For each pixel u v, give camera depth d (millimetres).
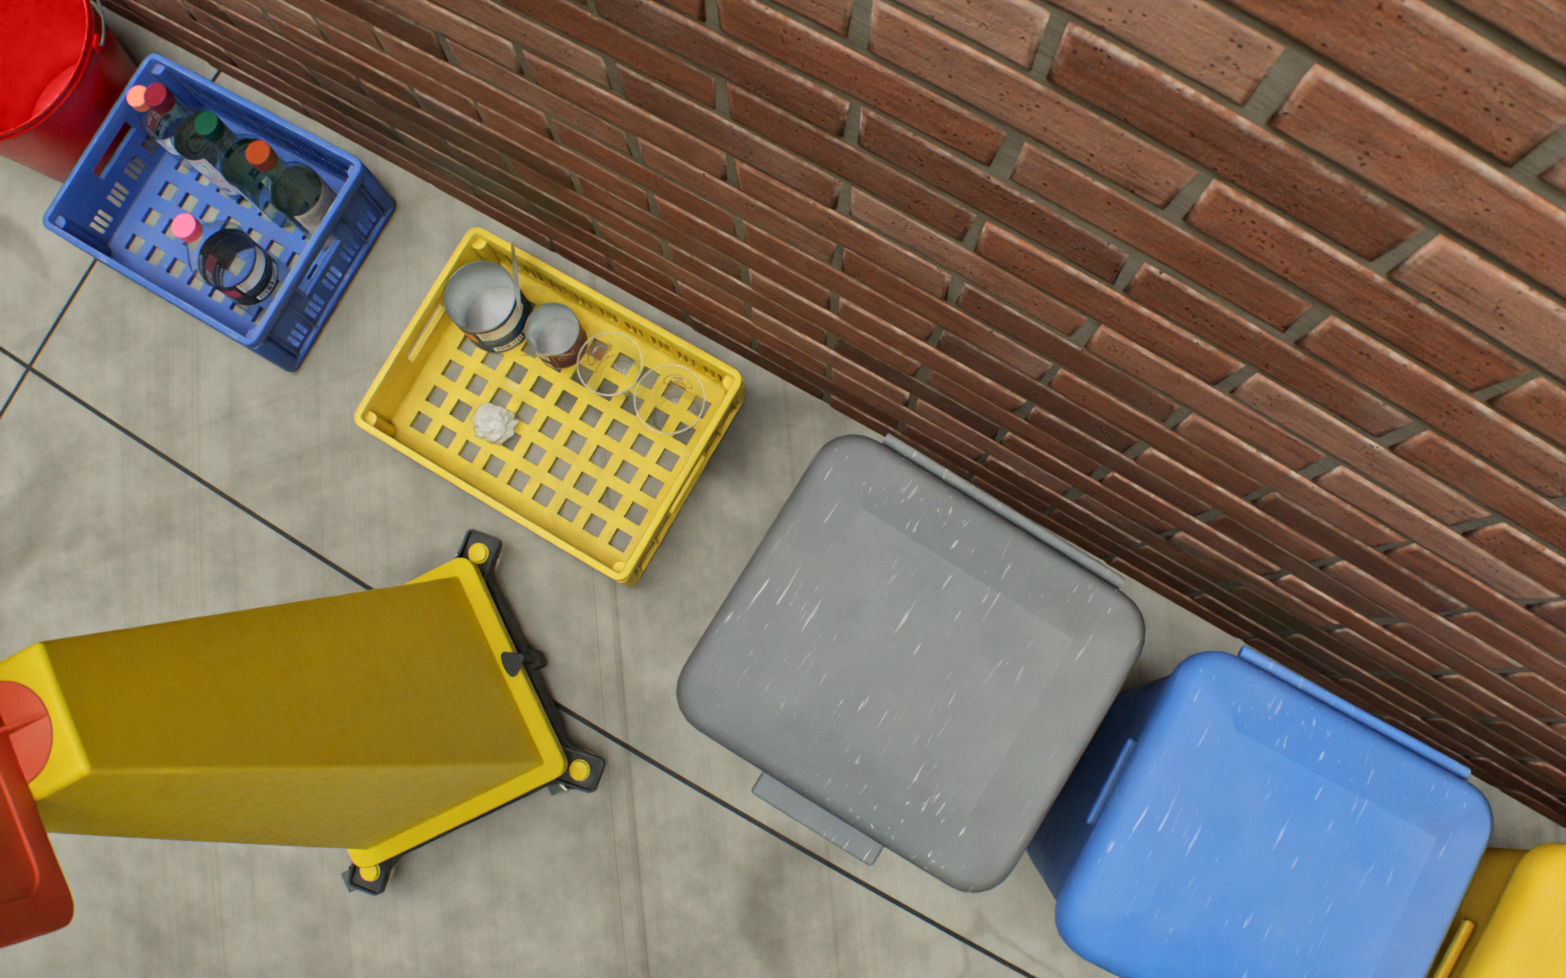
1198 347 937
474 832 1758
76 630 1803
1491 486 863
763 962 1729
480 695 1518
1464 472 868
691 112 1056
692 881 1746
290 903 1744
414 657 1374
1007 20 675
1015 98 751
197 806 963
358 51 1412
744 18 840
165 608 1807
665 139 1152
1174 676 1271
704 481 1826
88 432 1846
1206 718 1235
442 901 1744
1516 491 847
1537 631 1072
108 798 823
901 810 1226
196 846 1756
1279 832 1212
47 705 755
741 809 1760
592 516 1821
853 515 1262
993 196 896
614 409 1830
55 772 749
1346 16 519
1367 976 1190
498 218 1855
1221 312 863
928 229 1025
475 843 1756
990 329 1168
